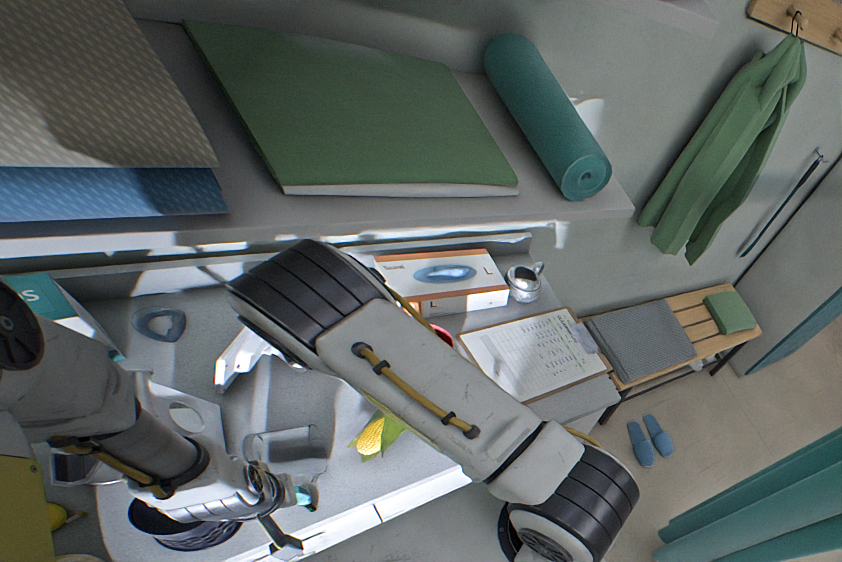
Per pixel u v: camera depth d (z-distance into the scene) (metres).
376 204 0.573
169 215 0.450
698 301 2.150
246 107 0.496
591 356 1.177
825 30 1.123
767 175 1.631
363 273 0.342
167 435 0.375
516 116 0.725
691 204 1.261
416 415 0.343
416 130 0.606
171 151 0.389
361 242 0.917
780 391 2.930
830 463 1.008
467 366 0.368
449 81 0.673
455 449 0.353
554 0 0.730
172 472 0.393
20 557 0.222
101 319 0.700
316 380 0.825
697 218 1.325
